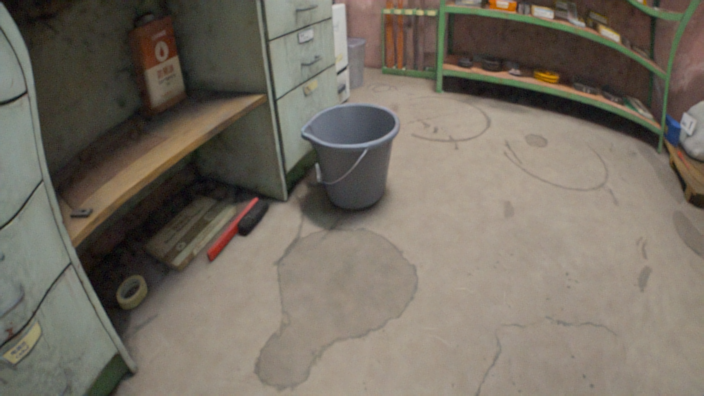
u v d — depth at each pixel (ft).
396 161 4.675
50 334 1.439
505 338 2.443
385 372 2.345
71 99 2.669
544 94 6.660
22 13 1.484
